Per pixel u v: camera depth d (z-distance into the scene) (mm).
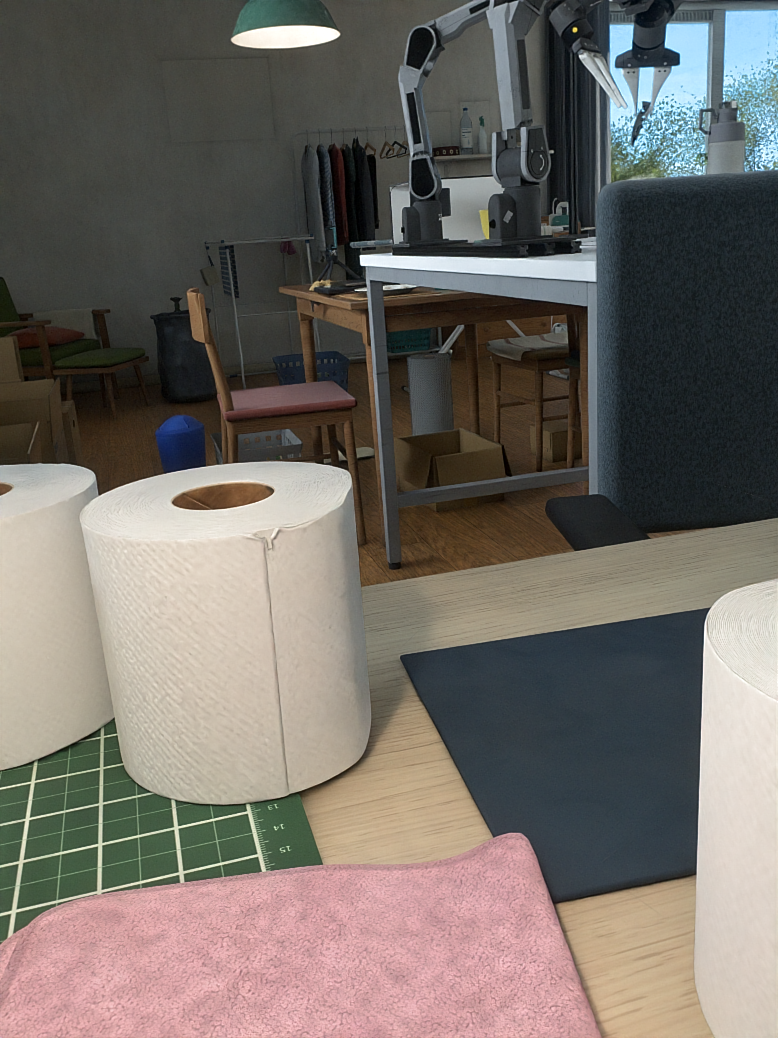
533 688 406
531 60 6829
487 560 2740
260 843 314
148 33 6118
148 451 4529
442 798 338
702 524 1165
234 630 317
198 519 329
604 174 7042
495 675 420
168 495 363
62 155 6168
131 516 338
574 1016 227
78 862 311
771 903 201
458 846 311
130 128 6235
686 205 1051
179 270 6552
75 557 376
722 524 1169
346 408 2857
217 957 255
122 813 337
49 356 5474
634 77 1850
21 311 6347
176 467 3503
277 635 323
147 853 314
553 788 334
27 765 373
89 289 6426
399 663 445
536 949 249
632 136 1941
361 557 2842
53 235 6278
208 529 317
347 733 351
